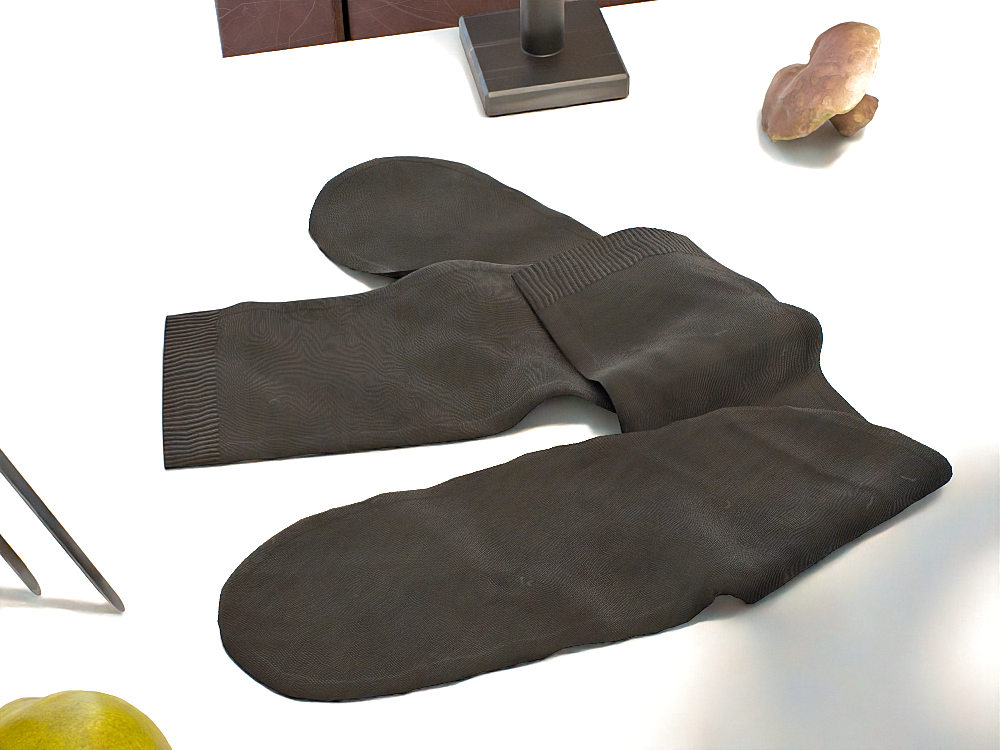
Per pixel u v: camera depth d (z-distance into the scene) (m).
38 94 0.800
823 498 0.614
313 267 0.716
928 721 0.562
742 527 0.609
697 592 0.587
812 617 0.591
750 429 0.636
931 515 0.620
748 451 0.632
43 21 1.193
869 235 0.722
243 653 0.583
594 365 0.663
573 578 0.598
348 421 0.653
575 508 0.622
